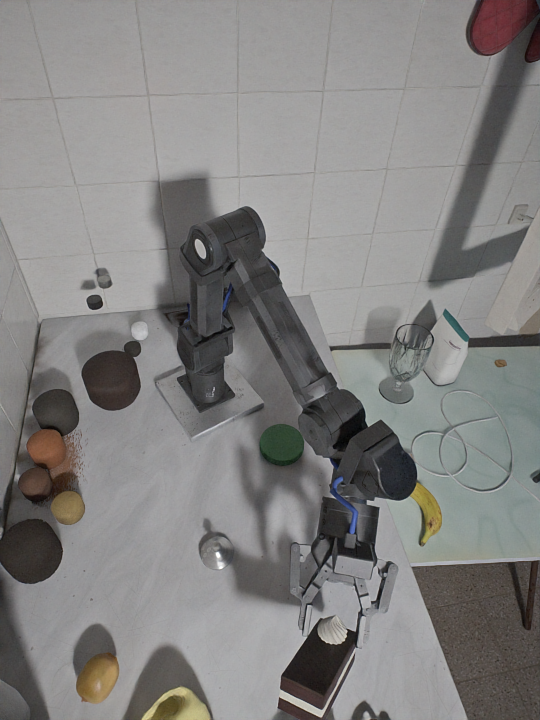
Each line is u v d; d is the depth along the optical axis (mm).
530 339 1539
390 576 625
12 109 820
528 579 1695
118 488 861
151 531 811
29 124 841
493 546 987
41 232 984
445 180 1067
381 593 623
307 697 541
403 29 841
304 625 615
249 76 849
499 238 1213
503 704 1448
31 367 1058
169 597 743
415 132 977
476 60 899
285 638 712
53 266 1044
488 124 993
